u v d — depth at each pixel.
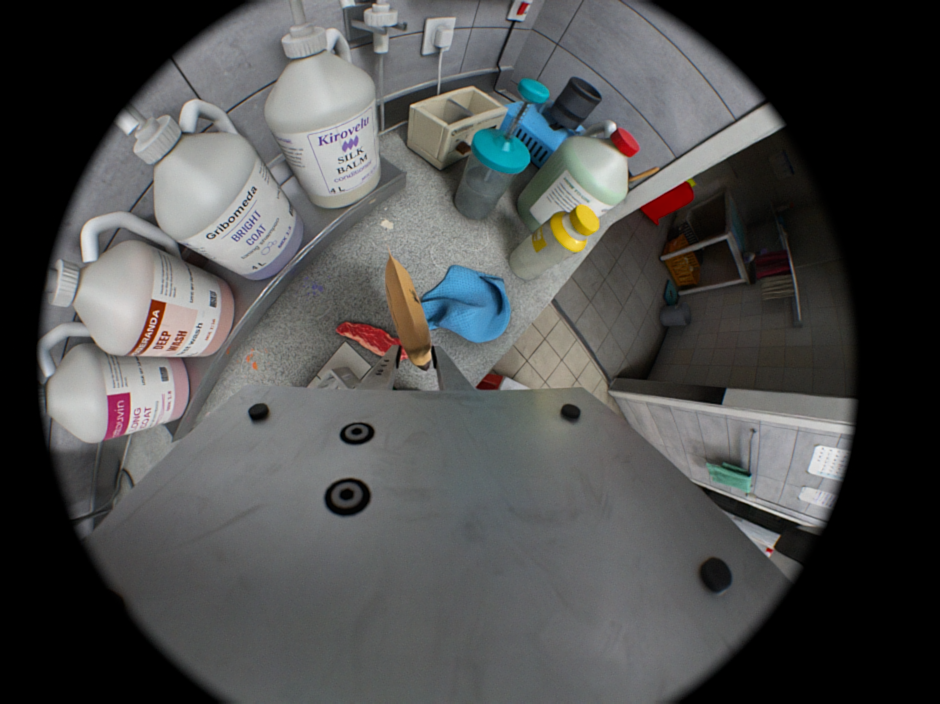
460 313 0.363
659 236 1.815
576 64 0.275
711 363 1.140
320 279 0.385
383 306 0.409
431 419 0.058
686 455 1.172
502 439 0.051
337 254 0.390
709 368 1.138
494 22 0.197
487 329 0.417
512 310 0.457
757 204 0.911
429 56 0.250
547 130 0.390
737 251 0.963
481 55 0.297
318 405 0.058
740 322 1.006
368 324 0.404
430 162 0.411
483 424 0.057
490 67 0.353
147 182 0.104
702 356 1.253
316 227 0.343
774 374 0.609
